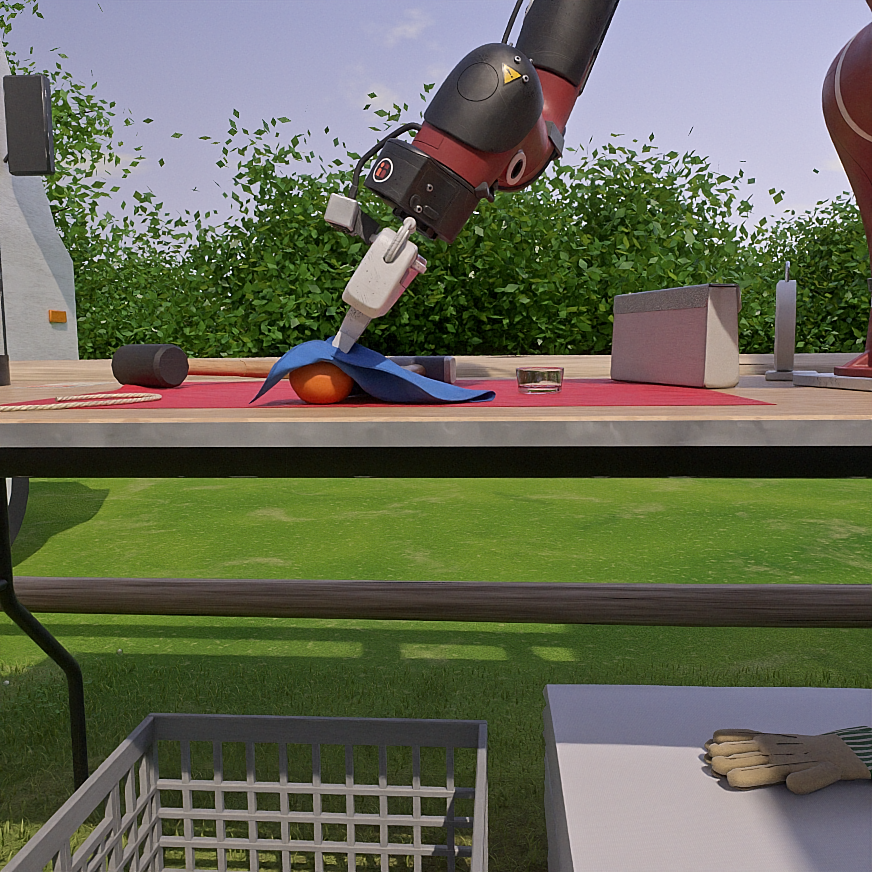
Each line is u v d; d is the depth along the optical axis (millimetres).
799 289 15154
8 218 3035
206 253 14936
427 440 654
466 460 750
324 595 1616
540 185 11553
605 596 1572
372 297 698
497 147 743
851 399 797
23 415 717
